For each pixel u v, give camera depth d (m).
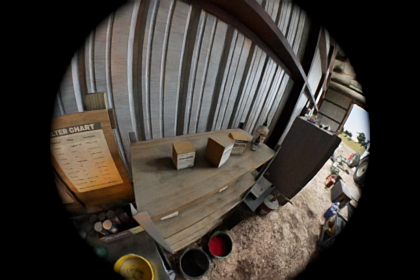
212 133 0.743
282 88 1.500
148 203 0.270
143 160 0.403
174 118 0.772
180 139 0.594
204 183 0.381
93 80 0.361
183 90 0.719
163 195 0.305
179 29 0.458
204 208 0.588
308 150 1.418
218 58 0.694
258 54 0.862
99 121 0.338
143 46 0.420
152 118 0.674
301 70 1.172
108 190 0.510
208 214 0.561
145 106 0.606
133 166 0.364
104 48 0.314
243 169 0.491
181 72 0.645
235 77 0.877
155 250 0.513
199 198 0.333
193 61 0.617
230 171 0.463
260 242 1.284
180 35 0.482
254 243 1.273
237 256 1.099
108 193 0.518
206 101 0.852
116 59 0.380
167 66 0.552
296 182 1.616
